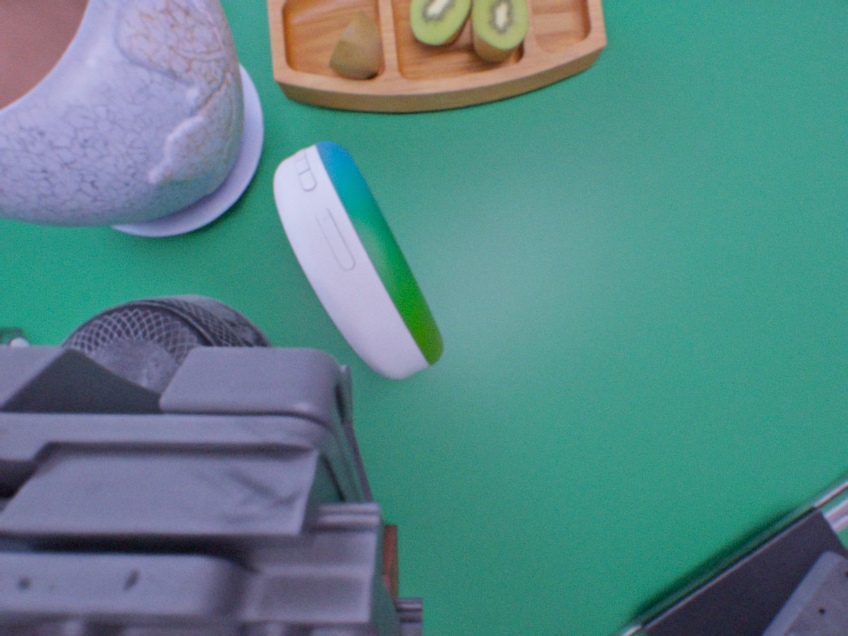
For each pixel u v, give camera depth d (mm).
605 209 323
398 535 315
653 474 315
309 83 298
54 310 325
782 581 285
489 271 322
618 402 317
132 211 226
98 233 327
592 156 325
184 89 197
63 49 280
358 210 148
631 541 313
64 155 176
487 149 326
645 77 327
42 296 325
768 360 317
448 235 324
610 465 315
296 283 324
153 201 228
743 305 319
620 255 322
